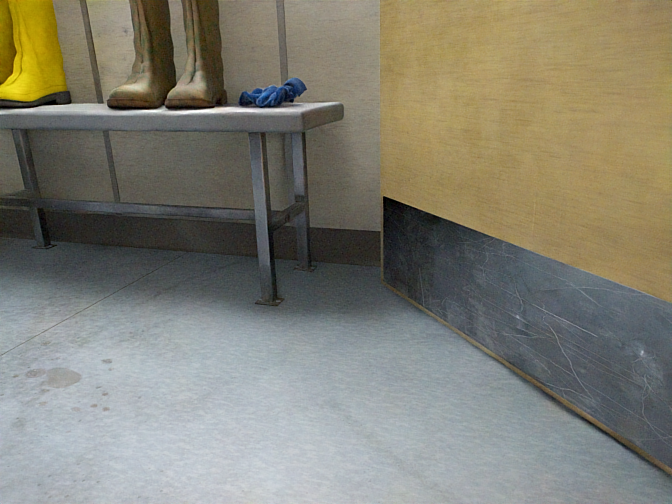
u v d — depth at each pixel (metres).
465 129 0.994
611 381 0.789
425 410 0.891
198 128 1.208
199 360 1.068
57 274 1.559
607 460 0.773
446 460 0.778
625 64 0.694
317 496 0.720
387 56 1.197
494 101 0.915
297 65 1.446
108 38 1.590
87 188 1.779
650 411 0.740
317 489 0.732
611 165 0.733
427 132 1.104
